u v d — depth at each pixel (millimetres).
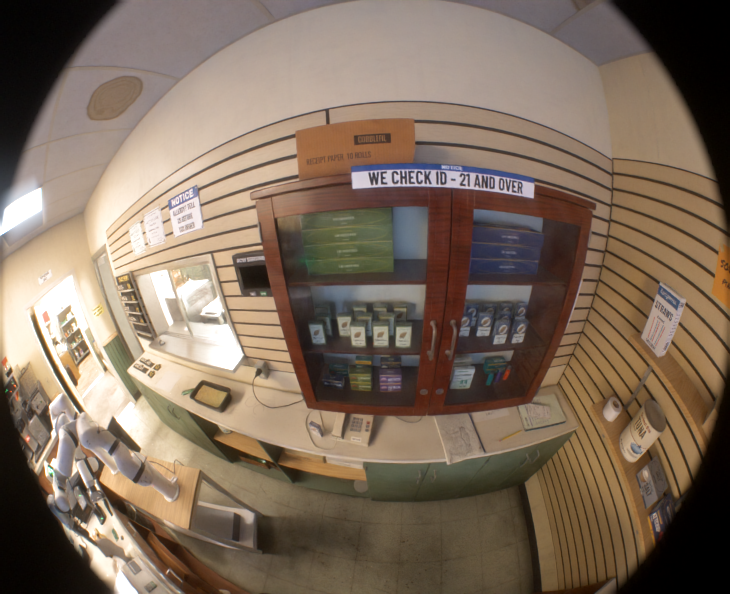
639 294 367
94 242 993
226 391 1116
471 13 289
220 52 421
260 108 575
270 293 857
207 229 817
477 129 539
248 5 227
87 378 1659
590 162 449
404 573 700
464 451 778
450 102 513
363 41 435
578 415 695
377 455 835
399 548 881
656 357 195
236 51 433
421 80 491
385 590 594
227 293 955
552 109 411
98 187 710
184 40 229
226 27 292
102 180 684
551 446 735
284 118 595
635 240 366
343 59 478
